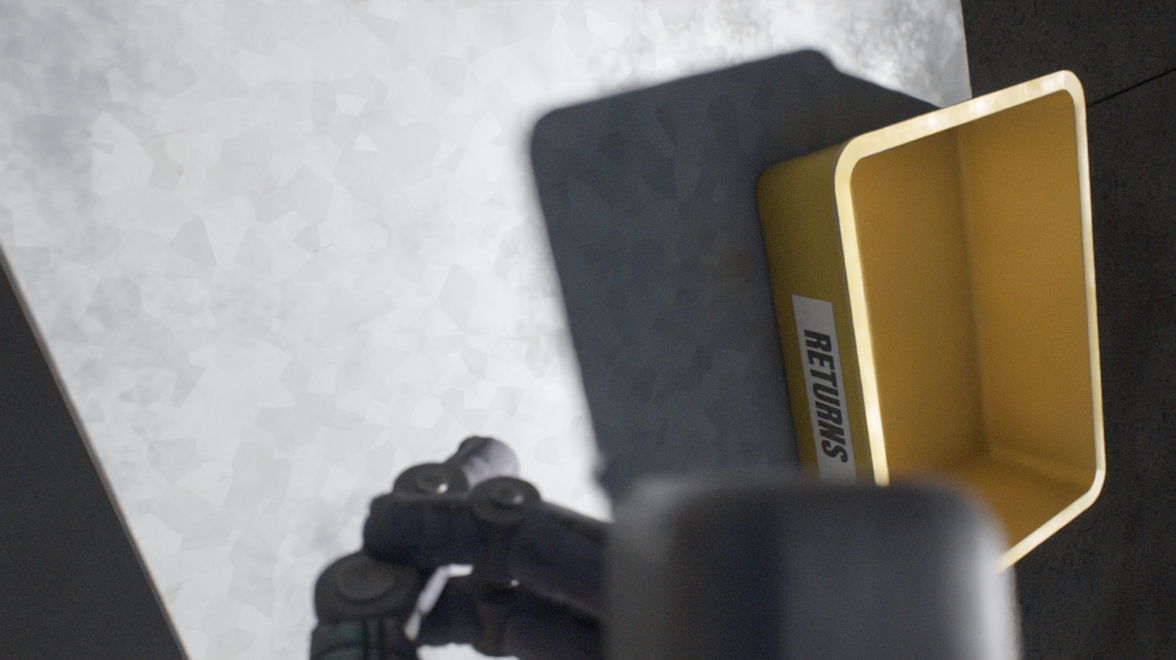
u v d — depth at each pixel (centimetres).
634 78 48.7
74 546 102.7
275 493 41.1
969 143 63.2
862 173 58.7
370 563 11.5
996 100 52.4
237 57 37.9
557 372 48.5
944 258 64.4
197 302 38.3
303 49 39.3
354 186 41.3
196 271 38.1
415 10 41.7
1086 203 58.9
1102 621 235.3
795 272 52.8
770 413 57.5
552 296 47.7
